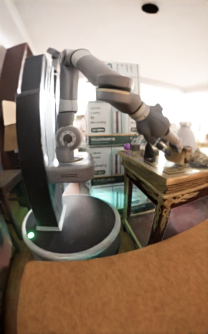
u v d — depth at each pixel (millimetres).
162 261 232
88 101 767
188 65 2339
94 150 904
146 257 253
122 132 880
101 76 235
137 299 146
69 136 513
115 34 1571
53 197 564
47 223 558
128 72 703
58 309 114
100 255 485
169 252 255
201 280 145
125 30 1423
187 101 4326
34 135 443
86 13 920
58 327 70
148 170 437
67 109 492
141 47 1990
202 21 583
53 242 488
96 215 708
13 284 347
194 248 244
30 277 175
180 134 624
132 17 1024
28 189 497
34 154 463
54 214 550
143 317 101
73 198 893
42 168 483
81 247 477
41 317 83
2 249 429
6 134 916
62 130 508
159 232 450
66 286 175
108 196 1022
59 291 159
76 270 221
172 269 202
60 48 1898
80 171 513
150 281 184
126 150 750
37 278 178
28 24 814
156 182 425
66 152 519
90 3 684
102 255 495
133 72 705
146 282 184
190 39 1236
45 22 927
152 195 478
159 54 2170
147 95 6392
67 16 920
